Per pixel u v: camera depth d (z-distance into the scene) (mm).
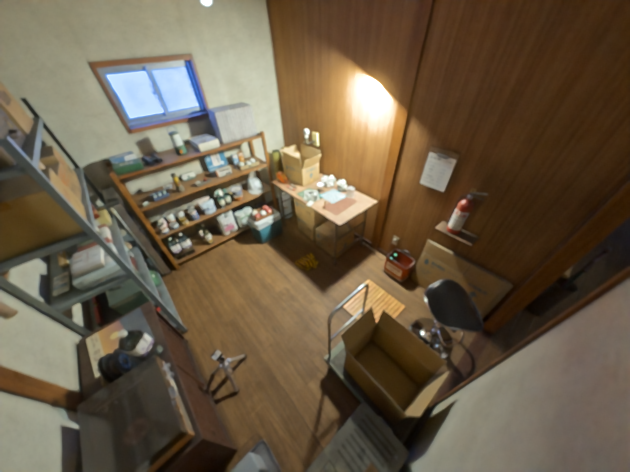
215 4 2236
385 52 1841
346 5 1897
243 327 2341
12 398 981
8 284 1254
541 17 1192
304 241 3267
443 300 1828
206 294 2654
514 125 1467
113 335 1575
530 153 1473
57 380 1247
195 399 1478
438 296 1855
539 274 1652
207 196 3065
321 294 2603
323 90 2497
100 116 2099
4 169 1074
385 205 2585
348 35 2003
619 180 1252
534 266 1761
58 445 1046
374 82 2026
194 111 2625
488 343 2146
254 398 1883
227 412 1819
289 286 2699
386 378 1795
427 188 2122
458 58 1519
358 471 1207
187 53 2280
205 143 2453
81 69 1893
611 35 1068
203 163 2907
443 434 1141
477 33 1397
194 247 3107
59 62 1804
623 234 3163
